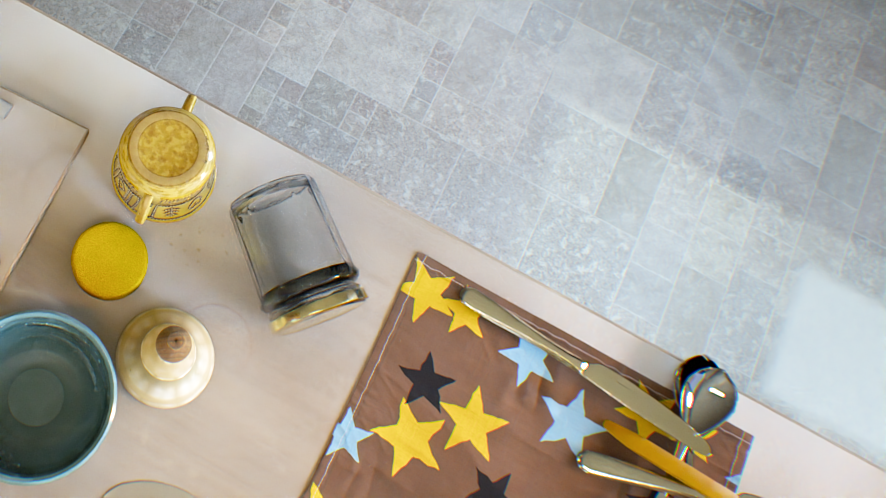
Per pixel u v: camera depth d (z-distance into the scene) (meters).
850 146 1.847
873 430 1.675
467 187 1.770
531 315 0.840
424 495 0.786
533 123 1.819
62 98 0.877
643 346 0.839
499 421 0.809
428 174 1.773
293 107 1.798
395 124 1.800
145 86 0.886
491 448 0.801
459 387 0.816
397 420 0.804
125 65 0.891
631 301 1.721
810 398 1.686
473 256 0.855
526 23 1.886
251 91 1.803
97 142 0.865
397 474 0.790
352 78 1.824
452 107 1.819
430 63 1.845
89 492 0.771
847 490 0.811
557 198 1.774
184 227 0.846
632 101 1.847
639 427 0.815
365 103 1.810
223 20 1.845
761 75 1.883
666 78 1.868
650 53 1.883
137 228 0.843
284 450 0.791
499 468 0.797
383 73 1.832
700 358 0.818
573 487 0.796
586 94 1.845
